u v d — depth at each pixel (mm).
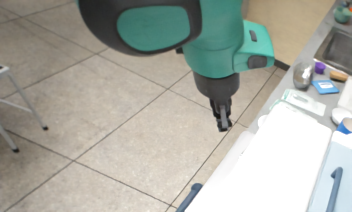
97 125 1919
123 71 2322
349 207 376
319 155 423
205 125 2212
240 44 363
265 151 396
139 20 264
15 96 1881
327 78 1374
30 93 1929
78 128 1863
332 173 398
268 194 350
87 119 1927
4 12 2340
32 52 2162
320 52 1519
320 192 378
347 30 1819
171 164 1891
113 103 2080
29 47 2184
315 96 1245
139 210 1631
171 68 2529
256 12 2775
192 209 405
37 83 1997
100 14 254
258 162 379
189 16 281
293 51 2910
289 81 1261
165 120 2123
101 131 1898
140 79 2323
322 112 1182
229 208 321
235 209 323
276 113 458
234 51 360
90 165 1723
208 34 326
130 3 249
